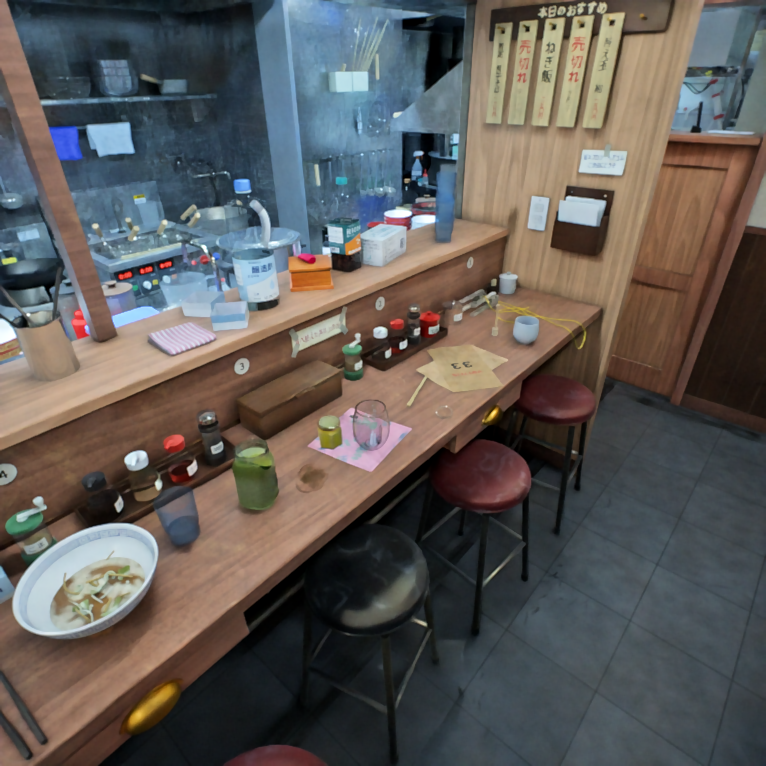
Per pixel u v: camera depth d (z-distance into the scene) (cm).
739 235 224.2
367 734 139.1
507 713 143.1
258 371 126.4
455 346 160.6
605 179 168.8
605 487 220.8
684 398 270.7
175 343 113.1
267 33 269.4
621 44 150.6
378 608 111.8
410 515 208.5
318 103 317.9
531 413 180.1
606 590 176.7
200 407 116.7
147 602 83.5
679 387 269.3
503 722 141.1
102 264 250.3
